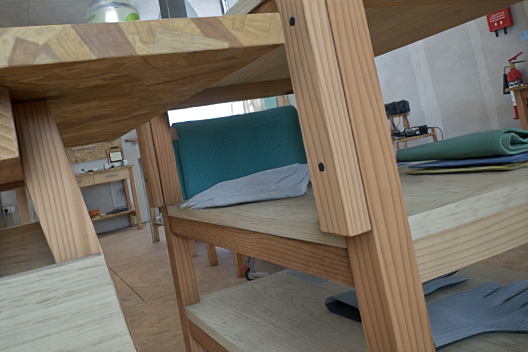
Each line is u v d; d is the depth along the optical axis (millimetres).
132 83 333
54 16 4850
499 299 549
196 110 6016
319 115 312
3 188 1978
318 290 726
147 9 5168
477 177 453
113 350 302
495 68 3752
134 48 255
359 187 308
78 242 317
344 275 352
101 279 304
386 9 506
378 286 312
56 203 315
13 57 231
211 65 321
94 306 301
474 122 3996
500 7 609
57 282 294
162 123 794
